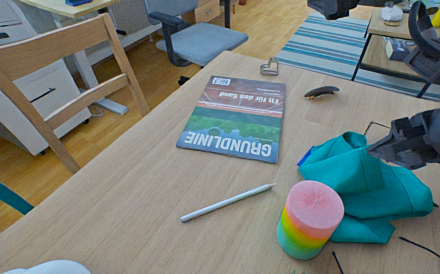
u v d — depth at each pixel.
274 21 2.971
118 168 0.464
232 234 0.371
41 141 1.407
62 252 0.355
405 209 0.361
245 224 0.381
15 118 1.254
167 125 0.548
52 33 0.658
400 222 0.378
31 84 1.262
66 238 0.369
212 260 0.345
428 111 0.263
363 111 0.571
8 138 1.434
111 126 1.669
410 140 0.249
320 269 0.334
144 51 2.459
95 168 0.465
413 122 0.299
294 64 2.209
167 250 0.355
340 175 0.372
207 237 0.368
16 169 1.417
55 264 0.276
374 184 0.358
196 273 0.333
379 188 0.361
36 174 1.388
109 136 1.600
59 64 1.349
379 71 1.835
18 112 1.256
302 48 2.430
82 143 1.558
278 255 0.348
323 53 2.349
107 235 0.372
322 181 0.390
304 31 2.726
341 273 0.306
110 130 1.640
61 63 1.357
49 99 1.367
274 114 0.562
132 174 0.453
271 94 0.618
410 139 0.249
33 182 1.349
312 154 0.447
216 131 0.525
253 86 0.645
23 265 0.346
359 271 0.330
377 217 0.366
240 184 0.433
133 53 2.431
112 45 0.802
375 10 1.898
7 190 0.658
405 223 0.377
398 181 0.399
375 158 0.349
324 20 2.957
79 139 1.584
